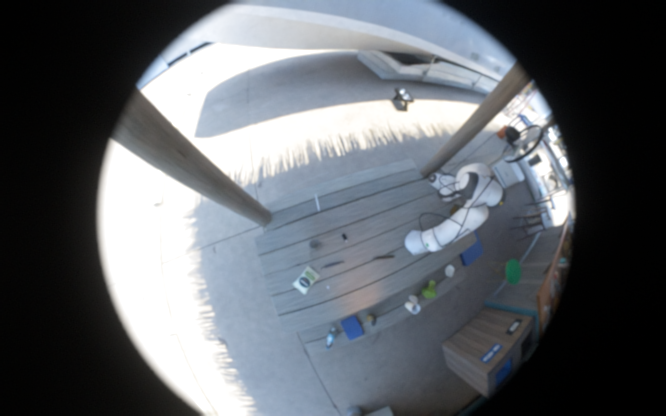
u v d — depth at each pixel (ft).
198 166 1.537
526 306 2.862
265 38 4.270
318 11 3.139
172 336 3.694
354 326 3.537
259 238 3.208
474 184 1.383
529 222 6.187
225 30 3.063
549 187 7.445
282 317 2.749
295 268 3.067
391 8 3.035
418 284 3.949
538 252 4.633
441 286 3.929
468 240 3.374
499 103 2.003
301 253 3.163
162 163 1.065
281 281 2.973
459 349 3.590
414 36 4.438
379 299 2.939
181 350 3.673
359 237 3.310
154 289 4.117
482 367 2.301
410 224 3.439
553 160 4.973
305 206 4.497
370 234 3.337
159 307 3.908
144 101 0.584
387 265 3.154
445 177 2.559
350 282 3.031
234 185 2.466
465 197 1.558
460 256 4.417
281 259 3.106
